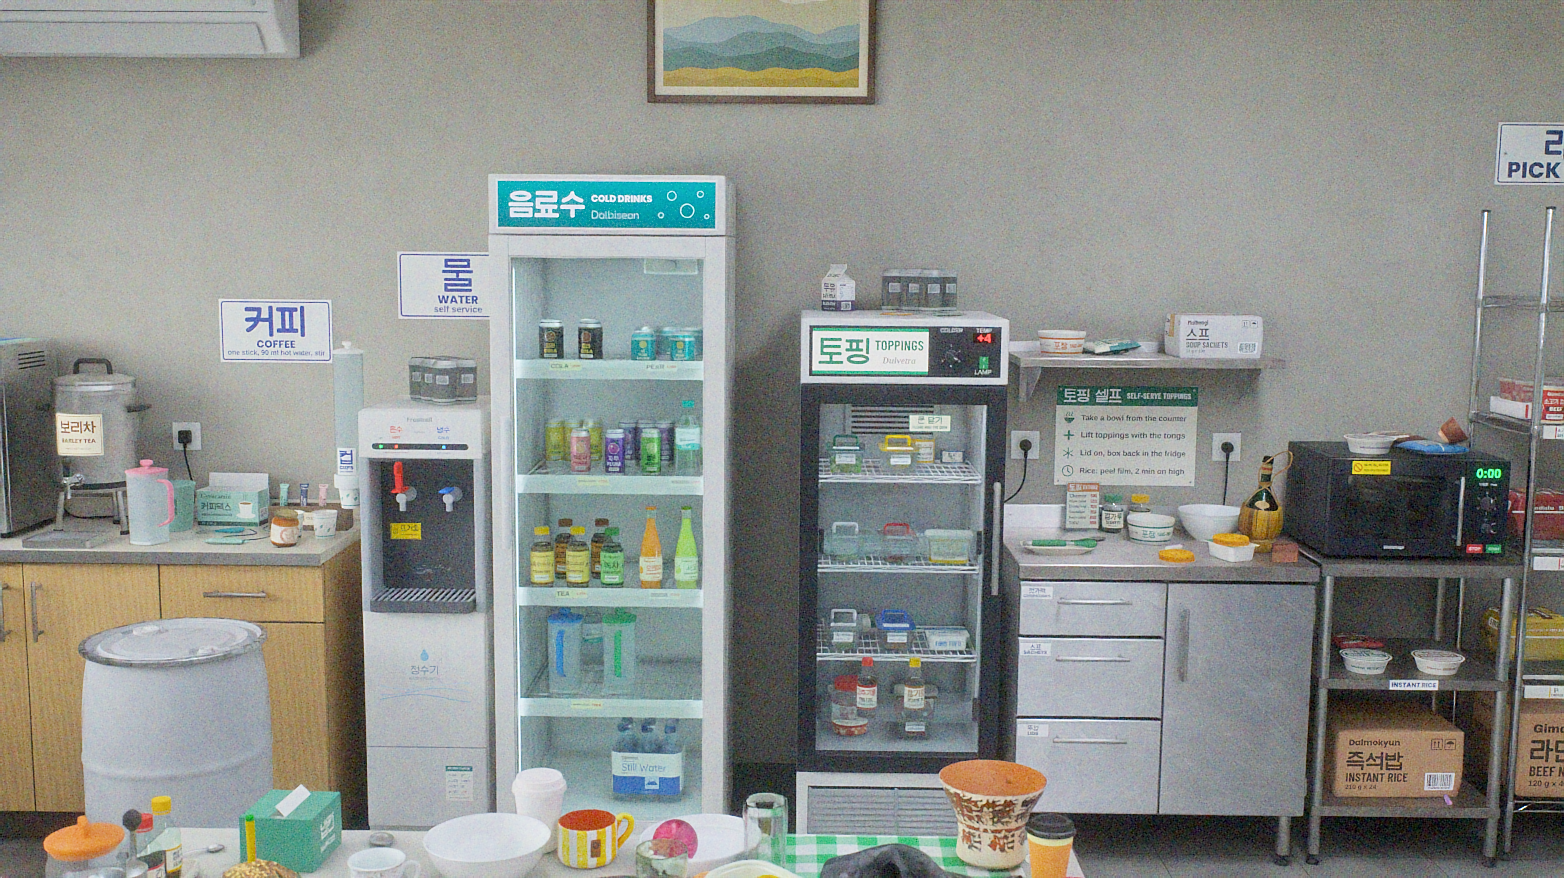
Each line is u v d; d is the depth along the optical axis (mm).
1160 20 4652
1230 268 4741
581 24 4685
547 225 4061
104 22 4504
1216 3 4643
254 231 4782
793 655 4920
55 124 4753
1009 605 4492
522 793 2535
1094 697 4334
